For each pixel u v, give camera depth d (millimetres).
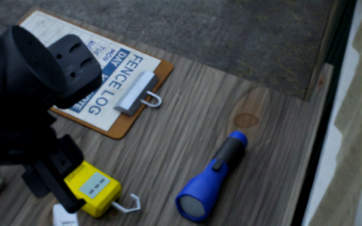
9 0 2687
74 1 2748
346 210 662
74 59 500
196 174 1017
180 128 1085
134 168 1006
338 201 742
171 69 1186
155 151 1039
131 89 1112
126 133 1057
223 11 2865
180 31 2706
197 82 1177
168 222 941
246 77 2556
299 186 899
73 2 2741
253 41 2737
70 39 506
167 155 1037
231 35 2743
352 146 696
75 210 532
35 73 415
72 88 492
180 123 1094
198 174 1018
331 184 747
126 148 1034
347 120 949
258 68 2610
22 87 418
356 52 1132
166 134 1070
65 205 528
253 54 2671
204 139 1076
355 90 917
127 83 1137
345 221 660
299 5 3008
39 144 530
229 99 1157
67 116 1058
